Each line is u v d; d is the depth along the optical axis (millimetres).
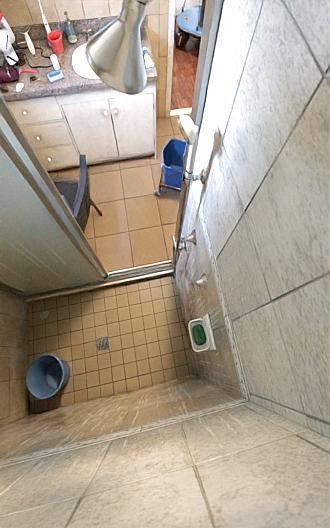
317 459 340
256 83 442
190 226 1199
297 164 369
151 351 1943
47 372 1857
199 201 959
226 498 305
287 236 423
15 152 752
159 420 771
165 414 831
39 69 1750
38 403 1793
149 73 1780
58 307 2021
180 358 1936
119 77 297
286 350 486
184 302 1812
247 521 257
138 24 276
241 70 487
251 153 501
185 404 914
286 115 375
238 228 627
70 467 537
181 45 3108
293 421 496
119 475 443
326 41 282
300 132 351
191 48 3163
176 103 2839
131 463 486
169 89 2468
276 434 457
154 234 2302
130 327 1994
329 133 301
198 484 353
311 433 424
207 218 889
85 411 1313
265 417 568
